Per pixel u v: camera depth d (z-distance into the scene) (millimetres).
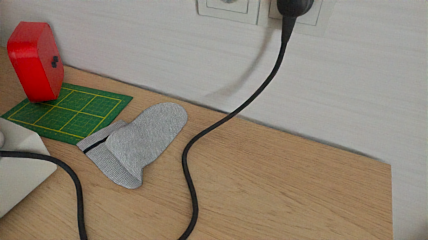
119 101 481
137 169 348
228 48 401
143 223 314
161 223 315
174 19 410
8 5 564
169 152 396
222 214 324
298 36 346
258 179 362
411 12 281
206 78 454
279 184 356
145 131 422
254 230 309
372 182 359
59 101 480
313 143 412
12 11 571
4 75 547
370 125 377
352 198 341
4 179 299
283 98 412
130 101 486
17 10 561
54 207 328
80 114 454
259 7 335
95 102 479
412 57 305
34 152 323
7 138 311
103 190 347
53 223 313
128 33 467
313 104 396
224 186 353
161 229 309
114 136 392
